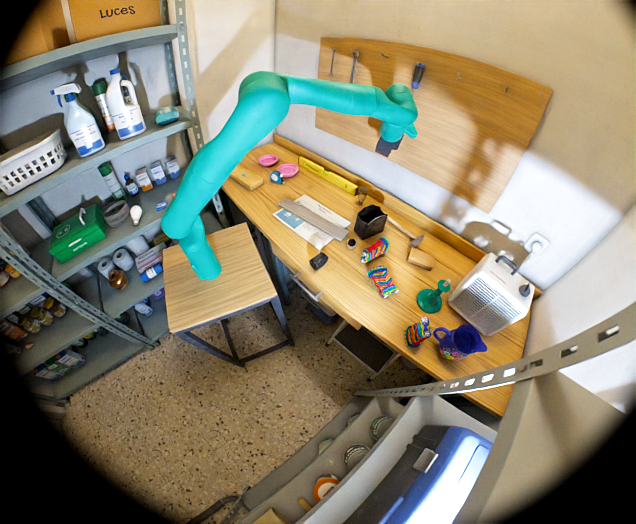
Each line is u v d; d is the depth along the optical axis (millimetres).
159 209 808
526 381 143
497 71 481
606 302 282
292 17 900
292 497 309
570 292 459
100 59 474
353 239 863
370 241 892
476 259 823
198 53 815
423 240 919
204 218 1333
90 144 450
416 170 881
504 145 578
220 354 781
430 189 889
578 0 207
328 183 1184
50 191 507
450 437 212
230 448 665
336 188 1155
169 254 712
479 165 676
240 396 933
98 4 250
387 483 200
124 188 854
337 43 817
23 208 401
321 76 978
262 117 322
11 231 360
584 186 422
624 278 255
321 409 944
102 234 615
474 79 547
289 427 833
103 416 523
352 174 1148
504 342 544
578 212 461
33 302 446
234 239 823
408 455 247
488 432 274
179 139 1004
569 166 443
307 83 372
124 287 827
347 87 379
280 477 539
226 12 771
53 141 349
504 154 591
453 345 469
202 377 967
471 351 469
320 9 776
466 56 533
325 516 155
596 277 366
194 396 856
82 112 387
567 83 351
